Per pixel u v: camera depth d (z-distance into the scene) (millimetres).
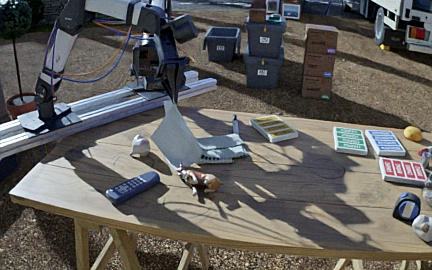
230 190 932
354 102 3512
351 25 7559
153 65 1235
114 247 1391
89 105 1322
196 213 848
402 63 4992
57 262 1606
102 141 1141
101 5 972
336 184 955
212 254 1734
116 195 862
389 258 720
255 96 3562
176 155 1050
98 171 989
